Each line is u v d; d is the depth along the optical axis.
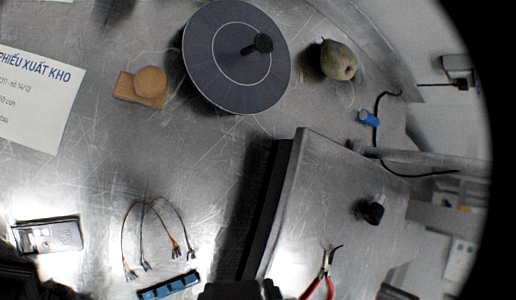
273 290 0.202
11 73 0.201
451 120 0.686
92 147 0.264
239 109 0.298
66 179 0.253
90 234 0.271
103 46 0.253
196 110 0.317
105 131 0.269
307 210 0.323
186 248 0.331
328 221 0.349
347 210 0.371
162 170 0.306
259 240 0.358
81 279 0.267
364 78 0.486
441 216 0.569
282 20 0.364
